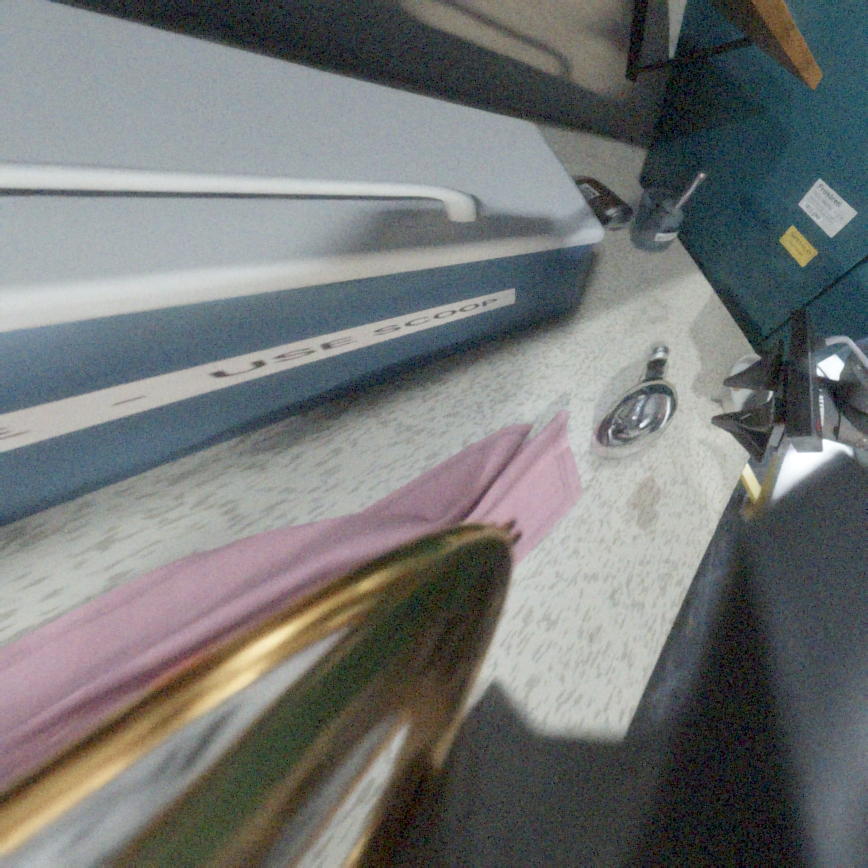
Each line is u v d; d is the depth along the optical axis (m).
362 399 0.212
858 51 0.265
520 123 0.271
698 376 0.333
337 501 0.190
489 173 0.210
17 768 0.148
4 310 0.115
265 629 0.054
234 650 0.053
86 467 0.166
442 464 0.203
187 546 0.175
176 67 0.176
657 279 0.405
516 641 0.187
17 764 0.148
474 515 0.177
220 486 0.185
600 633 0.200
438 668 0.056
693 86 0.432
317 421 0.203
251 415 0.184
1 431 0.141
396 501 0.193
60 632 0.160
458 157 0.207
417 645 0.054
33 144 0.139
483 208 0.187
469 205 0.170
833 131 0.294
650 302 0.368
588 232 0.219
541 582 0.199
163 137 0.152
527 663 0.186
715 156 0.428
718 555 0.763
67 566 0.169
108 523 0.175
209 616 0.154
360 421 0.207
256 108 0.175
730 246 0.444
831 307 0.338
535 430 0.232
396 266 0.153
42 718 0.143
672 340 0.346
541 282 0.230
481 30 0.335
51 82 0.154
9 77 0.151
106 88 0.159
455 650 0.058
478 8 0.325
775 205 0.365
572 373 0.266
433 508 0.193
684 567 0.232
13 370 0.129
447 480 0.200
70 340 0.128
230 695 0.052
